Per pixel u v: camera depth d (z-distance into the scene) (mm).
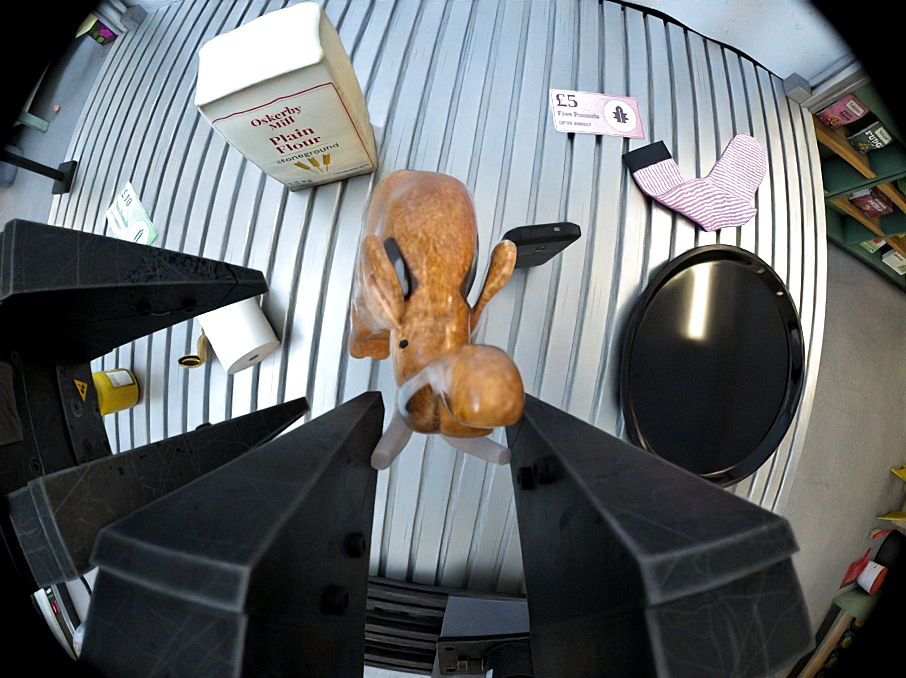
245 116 221
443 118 380
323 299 402
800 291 399
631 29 373
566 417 87
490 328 392
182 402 396
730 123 380
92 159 375
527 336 393
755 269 384
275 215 385
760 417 399
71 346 86
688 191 369
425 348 115
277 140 263
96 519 53
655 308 391
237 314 330
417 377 103
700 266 389
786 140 380
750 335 393
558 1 370
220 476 51
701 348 394
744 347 394
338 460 67
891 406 1179
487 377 66
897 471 1153
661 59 375
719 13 314
